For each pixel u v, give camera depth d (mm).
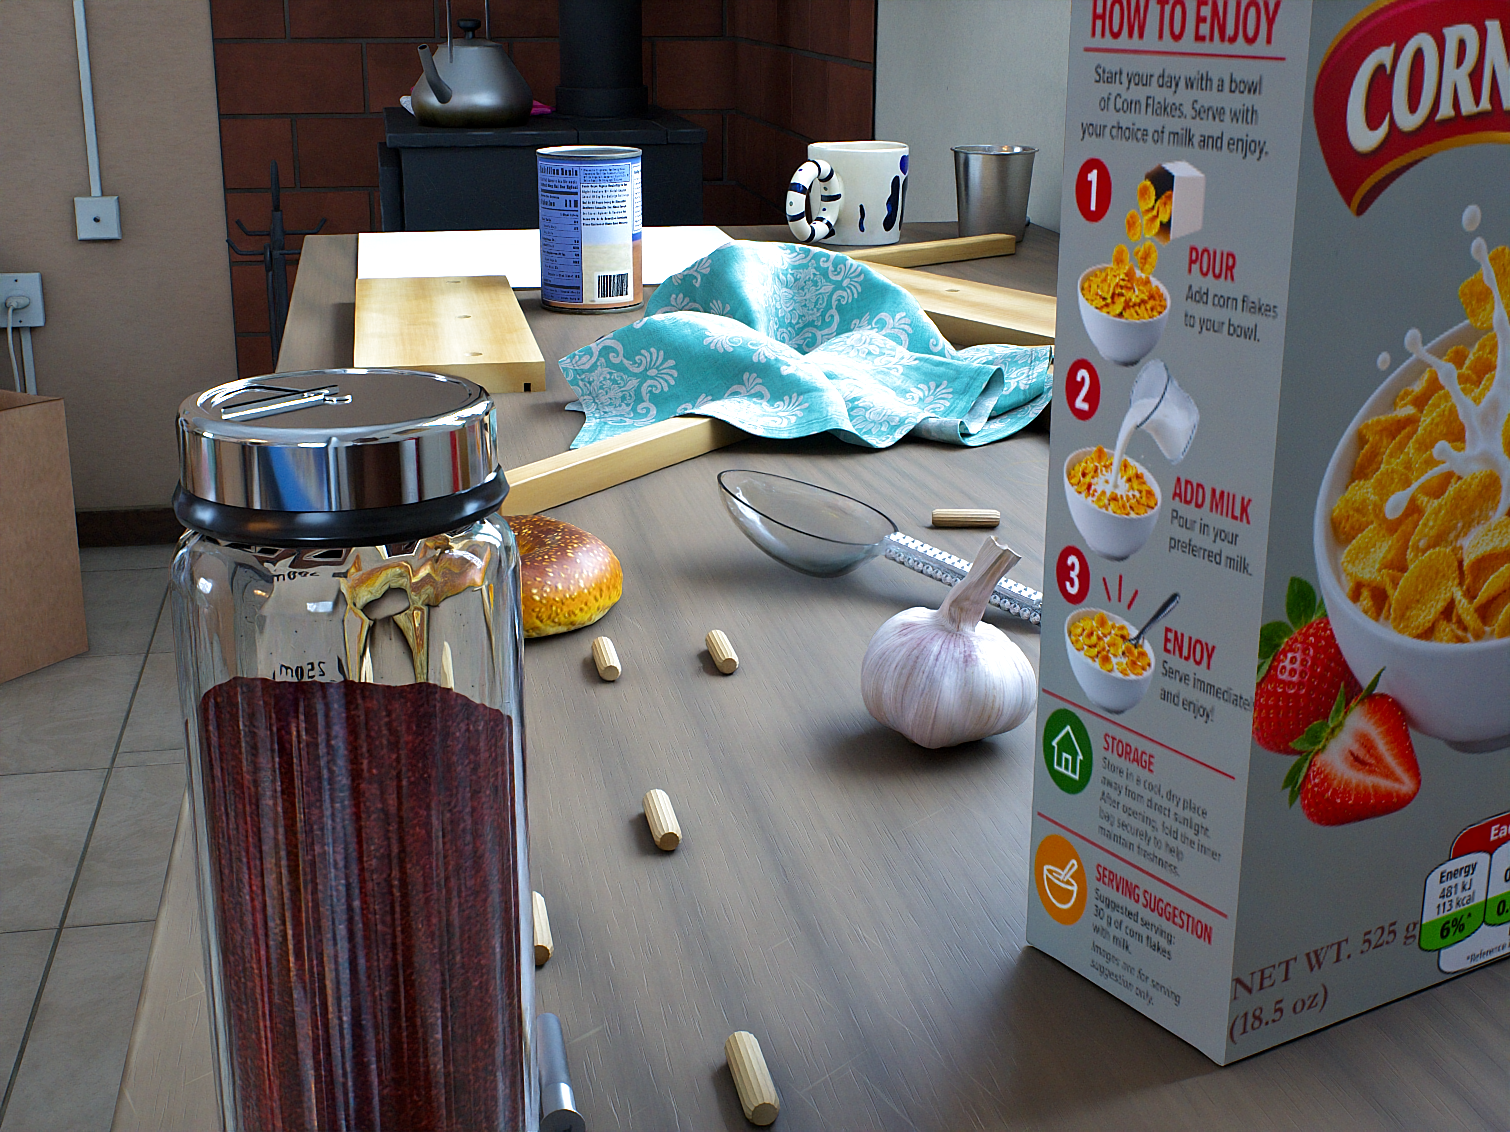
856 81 2604
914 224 1902
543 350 1278
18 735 2652
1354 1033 463
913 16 2342
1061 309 455
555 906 524
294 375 349
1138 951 467
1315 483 414
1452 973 486
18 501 2828
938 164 2271
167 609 3170
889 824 575
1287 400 403
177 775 2523
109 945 2087
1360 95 392
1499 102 415
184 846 559
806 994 480
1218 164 406
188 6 3278
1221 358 414
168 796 2460
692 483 952
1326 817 444
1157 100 418
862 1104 434
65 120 3293
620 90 2894
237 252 2451
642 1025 466
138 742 2629
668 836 554
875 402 1050
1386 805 455
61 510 2895
